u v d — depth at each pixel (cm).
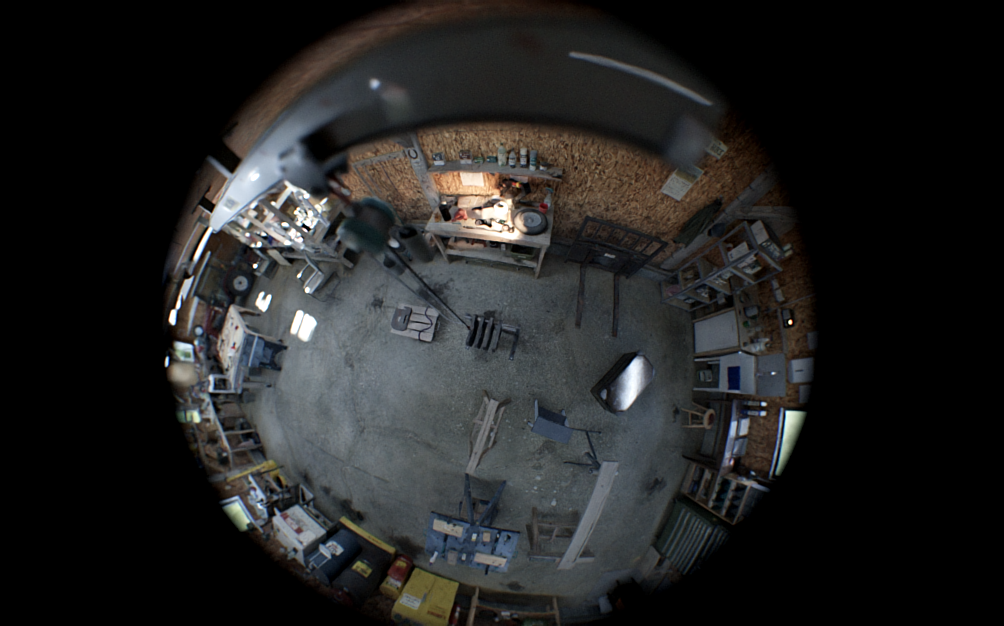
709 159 66.3
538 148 132.1
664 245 158.2
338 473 195.8
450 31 5.8
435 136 135.2
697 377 190.0
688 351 204.4
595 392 195.1
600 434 192.3
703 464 115.7
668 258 195.5
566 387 215.8
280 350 256.8
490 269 272.8
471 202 203.9
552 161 141.5
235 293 302.8
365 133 17.6
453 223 193.8
